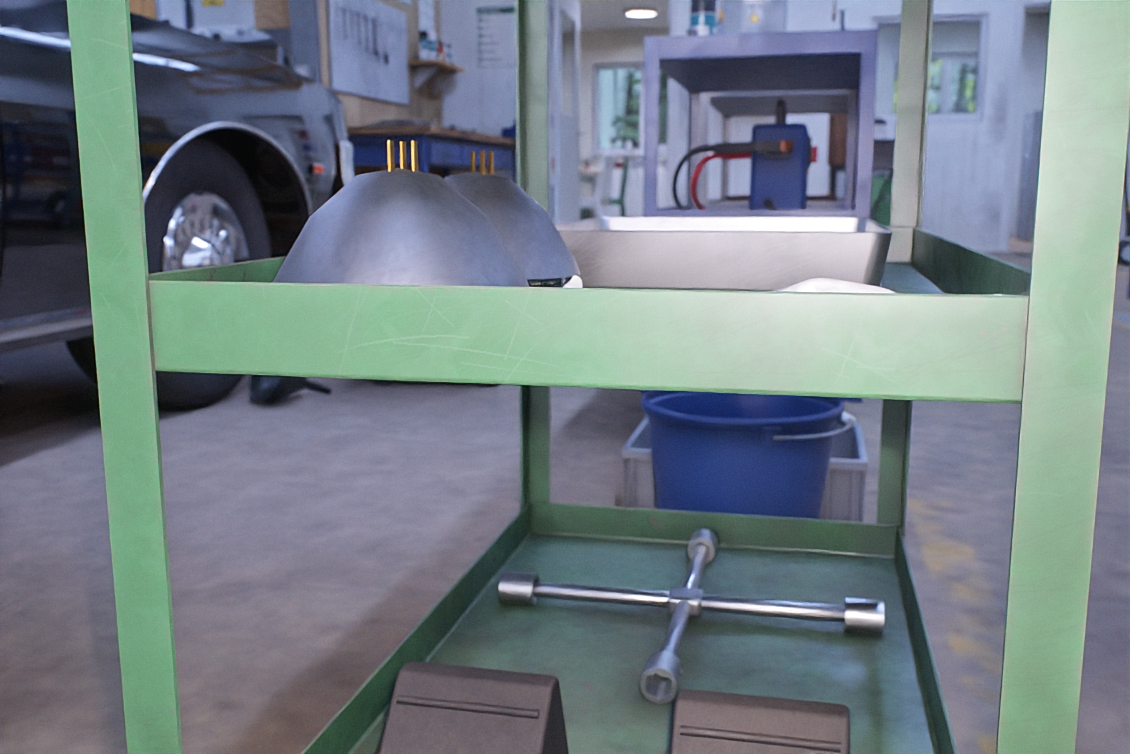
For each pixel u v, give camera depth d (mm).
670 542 1298
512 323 471
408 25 7313
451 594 1043
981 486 2003
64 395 2929
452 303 476
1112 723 1117
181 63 2435
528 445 1323
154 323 512
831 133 7576
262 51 8279
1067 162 407
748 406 1657
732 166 7629
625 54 12937
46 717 1138
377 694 868
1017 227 11526
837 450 2006
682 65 2251
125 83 490
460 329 477
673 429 1452
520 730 693
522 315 470
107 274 509
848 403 2779
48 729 1113
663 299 454
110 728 1114
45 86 1989
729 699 687
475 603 1111
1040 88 11977
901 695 906
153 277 552
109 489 530
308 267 544
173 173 2534
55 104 2013
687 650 996
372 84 6714
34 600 1463
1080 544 430
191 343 509
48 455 2265
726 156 2608
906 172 1170
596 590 1086
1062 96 404
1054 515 430
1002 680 446
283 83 2909
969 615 1400
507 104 7918
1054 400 423
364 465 2173
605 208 12867
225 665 1261
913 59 1149
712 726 674
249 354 503
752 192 2430
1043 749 447
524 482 1312
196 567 1589
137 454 523
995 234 9314
